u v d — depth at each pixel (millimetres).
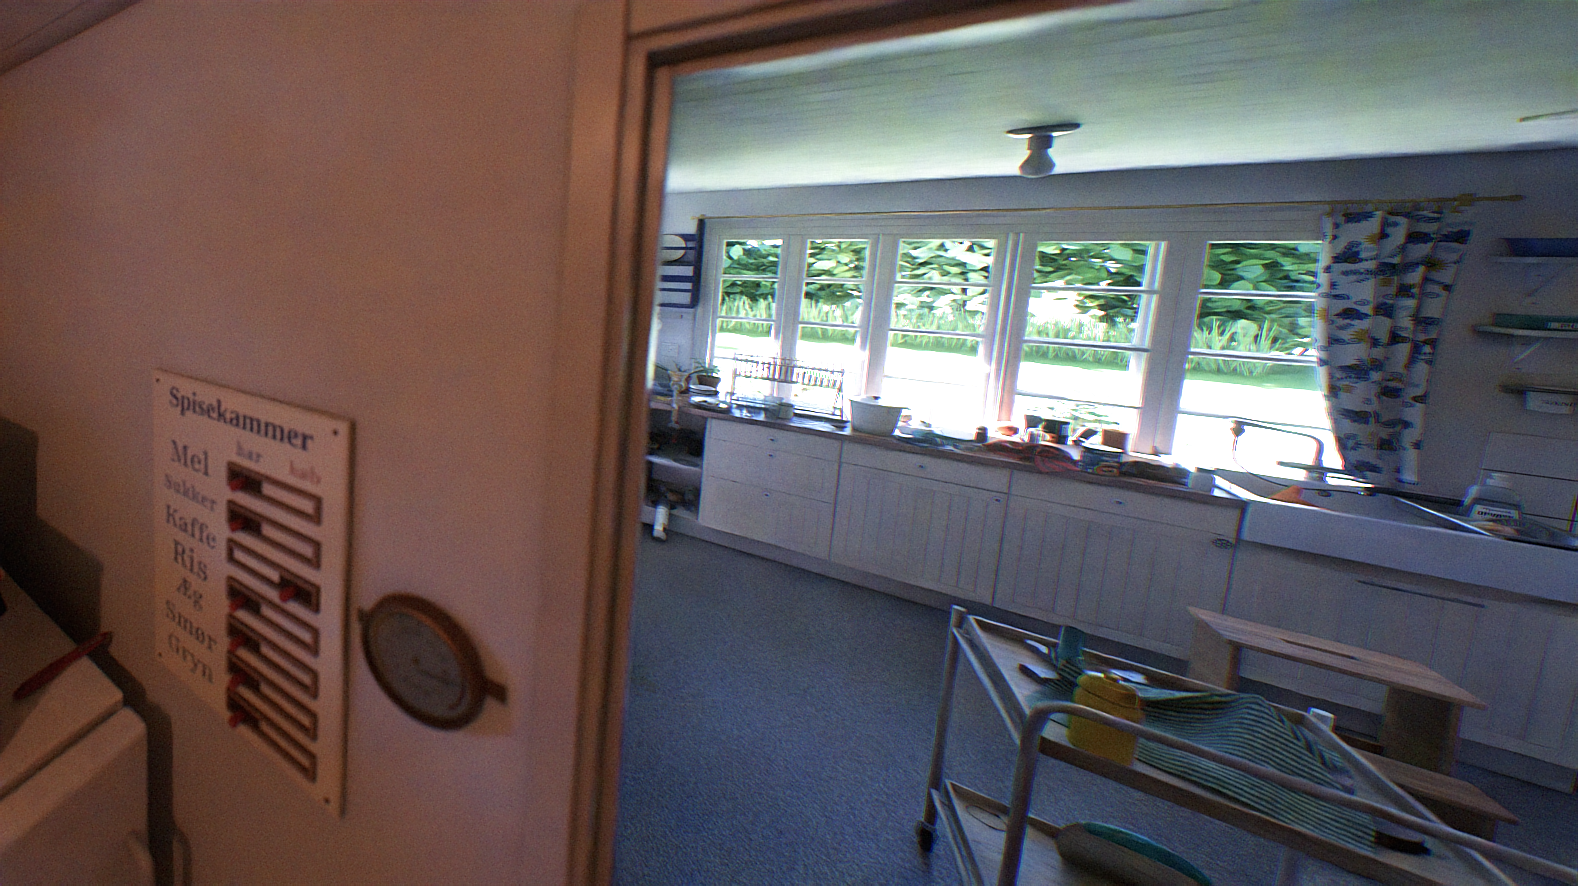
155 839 814
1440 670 1864
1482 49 909
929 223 2920
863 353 3173
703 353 3613
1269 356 2318
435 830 485
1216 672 1853
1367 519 1916
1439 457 2116
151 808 817
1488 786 1791
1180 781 1077
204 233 652
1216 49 905
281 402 570
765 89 1140
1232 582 2110
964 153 2008
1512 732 1794
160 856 808
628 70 353
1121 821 1687
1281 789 1031
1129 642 2274
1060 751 1129
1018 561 2456
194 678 699
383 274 487
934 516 2616
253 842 659
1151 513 2221
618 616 410
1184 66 995
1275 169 2300
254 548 606
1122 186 2547
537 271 398
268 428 580
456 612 458
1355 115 1400
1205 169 2405
